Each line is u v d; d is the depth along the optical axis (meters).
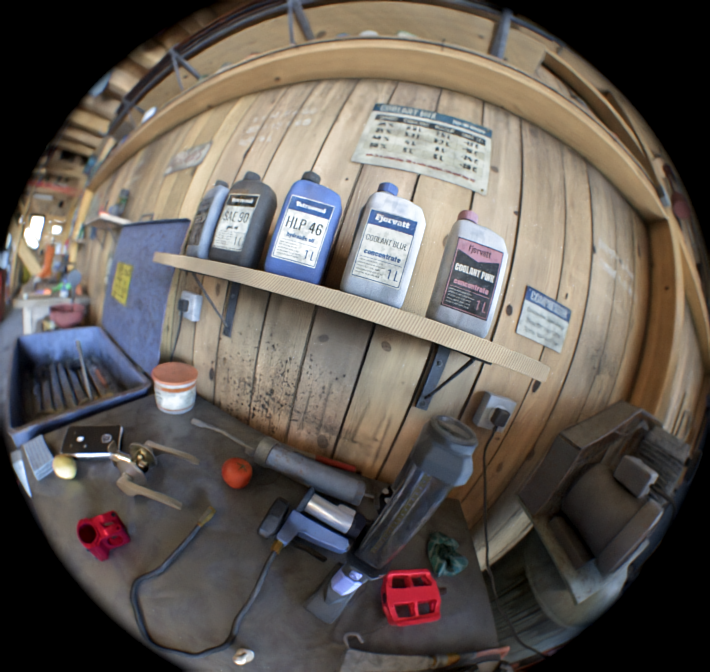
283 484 0.356
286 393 0.490
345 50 0.214
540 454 0.392
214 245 0.299
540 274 0.346
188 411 0.436
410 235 0.259
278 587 0.153
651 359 0.221
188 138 0.458
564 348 0.355
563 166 0.269
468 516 0.455
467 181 0.347
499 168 0.325
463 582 0.186
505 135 0.297
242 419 0.535
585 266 0.311
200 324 0.523
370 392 0.454
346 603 0.140
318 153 0.399
